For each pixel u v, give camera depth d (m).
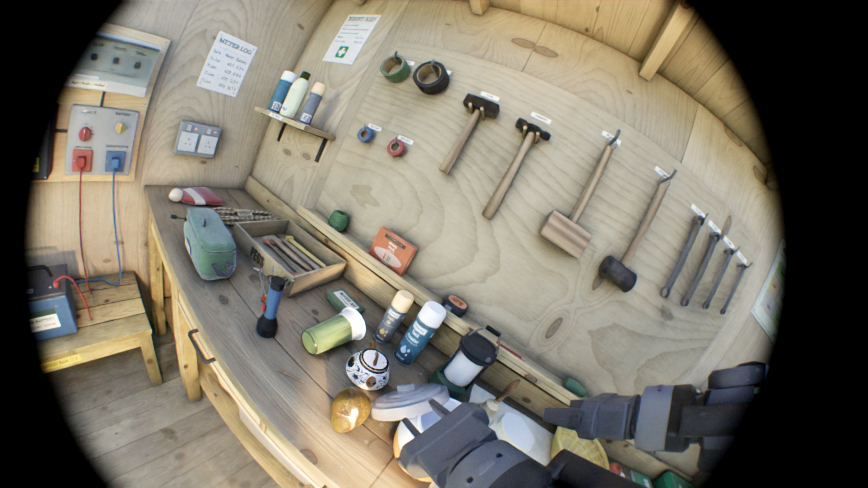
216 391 0.831
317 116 0.966
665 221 0.473
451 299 0.727
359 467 0.352
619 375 0.559
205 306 0.488
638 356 0.530
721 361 0.374
